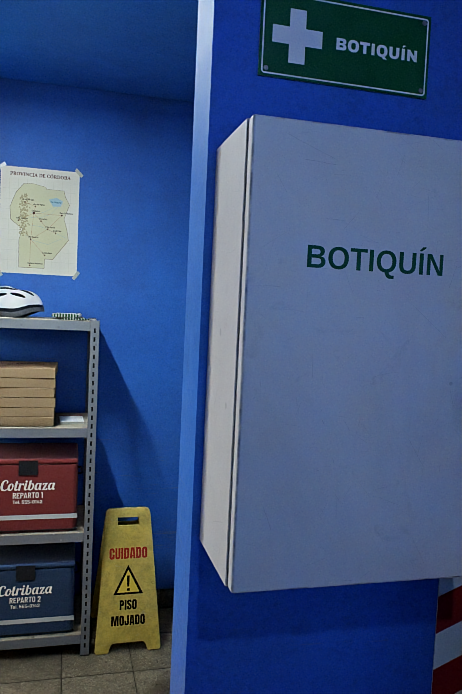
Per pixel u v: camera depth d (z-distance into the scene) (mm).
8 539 2699
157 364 3209
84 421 2896
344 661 817
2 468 2694
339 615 811
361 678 825
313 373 617
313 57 747
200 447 748
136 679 2658
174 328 3218
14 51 2611
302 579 629
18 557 2820
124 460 3201
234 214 638
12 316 2730
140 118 3102
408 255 633
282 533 620
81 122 3034
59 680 2625
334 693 817
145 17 2248
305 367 614
